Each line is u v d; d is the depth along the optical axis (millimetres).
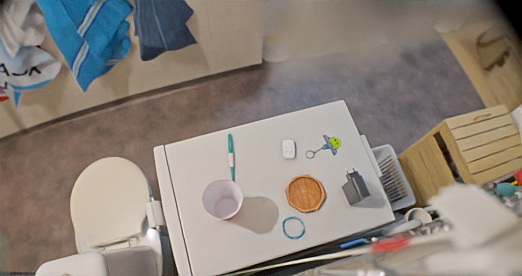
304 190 734
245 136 791
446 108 1806
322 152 777
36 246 1531
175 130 1745
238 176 756
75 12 1043
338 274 393
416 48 1959
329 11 55
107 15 1155
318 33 61
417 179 1400
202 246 701
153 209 972
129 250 941
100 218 1130
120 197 1157
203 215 724
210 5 1295
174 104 1800
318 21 58
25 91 1401
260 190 744
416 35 76
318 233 711
